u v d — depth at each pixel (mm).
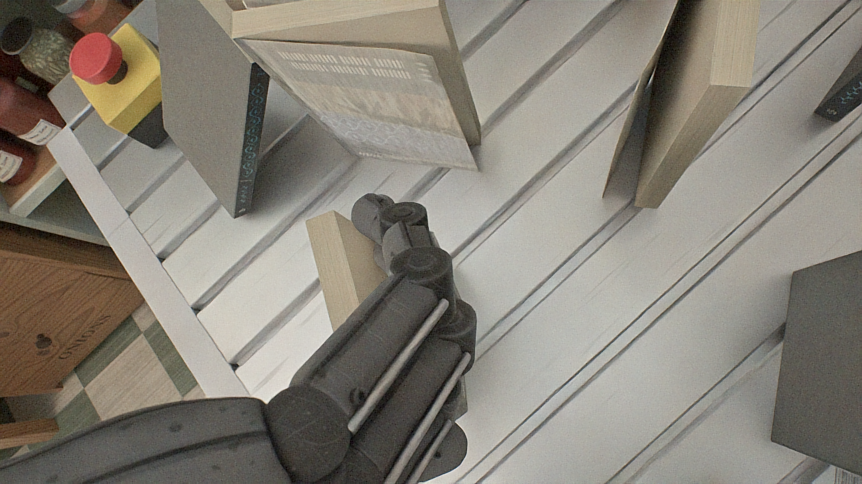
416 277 94
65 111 492
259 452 64
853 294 247
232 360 396
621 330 333
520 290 353
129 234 446
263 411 71
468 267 365
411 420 92
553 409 343
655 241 339
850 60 334
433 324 92
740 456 302
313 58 249
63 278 1104
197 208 432
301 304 403
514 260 359
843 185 320
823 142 328
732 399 310
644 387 322
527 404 337
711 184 338
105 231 453
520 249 359
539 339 343
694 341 321
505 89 388
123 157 463
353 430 73
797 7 349
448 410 115
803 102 336
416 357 100
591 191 356
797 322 296
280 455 67
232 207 399
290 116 429
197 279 417
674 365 321
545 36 389
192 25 309
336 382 75
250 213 418
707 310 323
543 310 347
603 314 337
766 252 322
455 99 311
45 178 959
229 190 387
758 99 354
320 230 215
